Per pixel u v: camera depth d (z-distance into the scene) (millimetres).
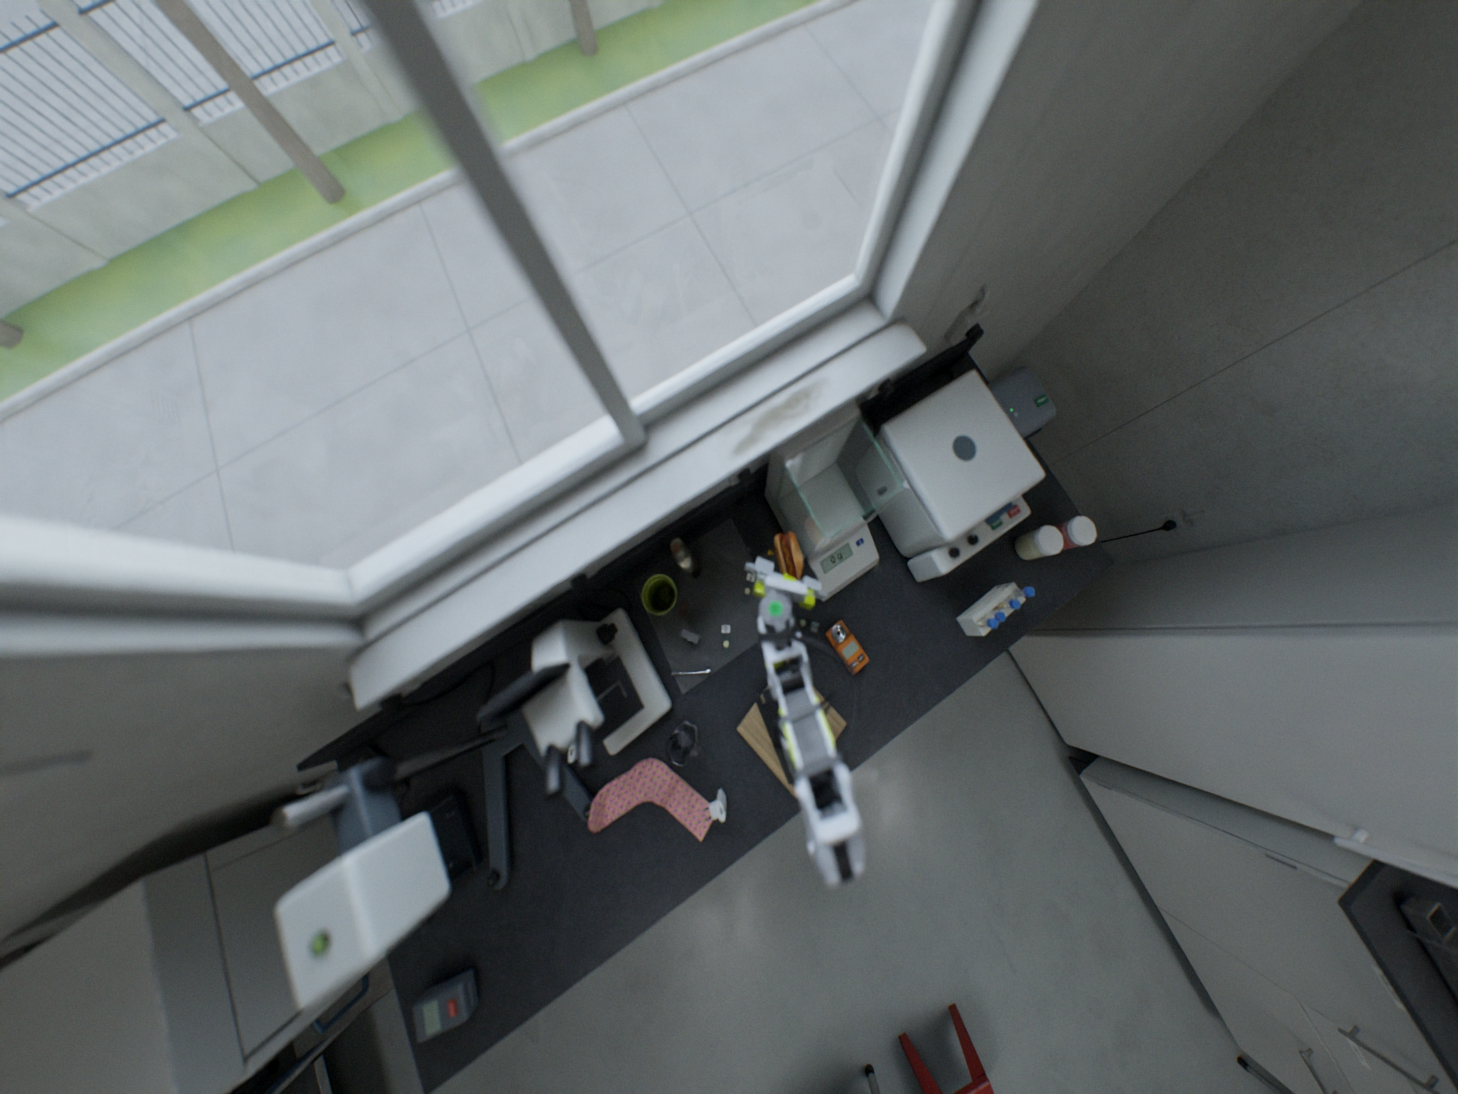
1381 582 790
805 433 733
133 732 445
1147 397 1329
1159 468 1390
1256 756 987
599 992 1536
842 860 497
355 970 422
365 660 584
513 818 868
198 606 400
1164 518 1416
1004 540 1011
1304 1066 1174
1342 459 986
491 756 862
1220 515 1283
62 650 311
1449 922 790
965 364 1122
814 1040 1507
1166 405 1289
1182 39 502
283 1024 728
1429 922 788
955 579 989
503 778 860
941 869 1635
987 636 959
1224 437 1187
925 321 808
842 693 929
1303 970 1046
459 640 591
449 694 923
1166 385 1265
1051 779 1710
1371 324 858
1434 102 684
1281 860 977
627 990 1539
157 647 367
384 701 708
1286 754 921
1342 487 1006
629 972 1551
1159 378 1274
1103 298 1318
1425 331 798
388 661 584
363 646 586
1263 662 885
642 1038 1505
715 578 985
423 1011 754
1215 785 1129
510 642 921
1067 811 1683
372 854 471
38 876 573
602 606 963
